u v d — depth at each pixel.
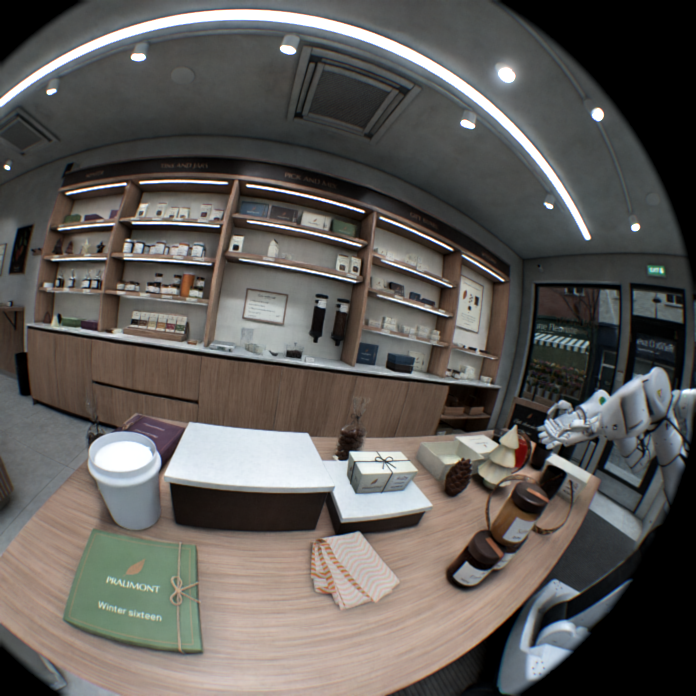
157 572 0.171
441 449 0.641
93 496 0.275
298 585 0.224
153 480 0.274
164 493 0.358
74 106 0.600
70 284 1.467
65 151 1.163
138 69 0.541
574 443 0.207
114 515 0.238
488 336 2.411
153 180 1.422
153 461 0.277
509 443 0.417
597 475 0.766
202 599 0.174
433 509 0.392
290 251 1.934
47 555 0.115
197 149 1.619
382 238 2.022
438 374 2.145
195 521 0.300
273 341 2.049
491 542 0.186
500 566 0.171
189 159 1.399
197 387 1.640
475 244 1.890
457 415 2.149
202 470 0.306
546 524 0.225
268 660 0.100
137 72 0.568
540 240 1.673
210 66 0.711
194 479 0.282
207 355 1.659
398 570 0.244
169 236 1.751
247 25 0.366
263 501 0.312
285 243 1.915
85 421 1.577
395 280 2.113
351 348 1.941
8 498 0.454
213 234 1.812
